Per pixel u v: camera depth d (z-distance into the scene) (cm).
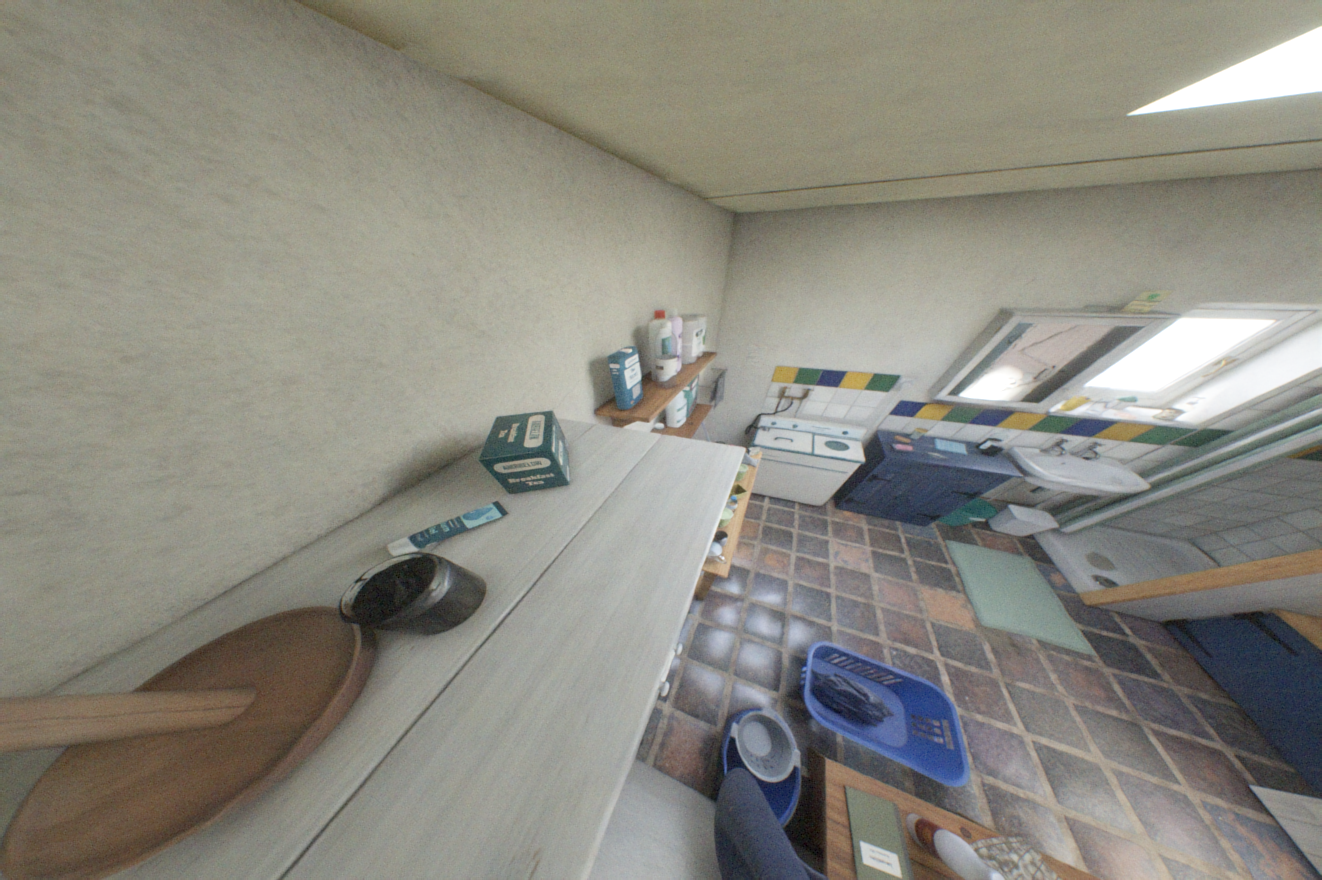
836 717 131.5
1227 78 42.5
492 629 25.1
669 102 38.8
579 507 37.2
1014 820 106.7
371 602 21.1
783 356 189.4
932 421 190.0
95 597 22.8
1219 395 142.7
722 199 102.2
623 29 26.3
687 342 106.4
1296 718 117.9
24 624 20.7
